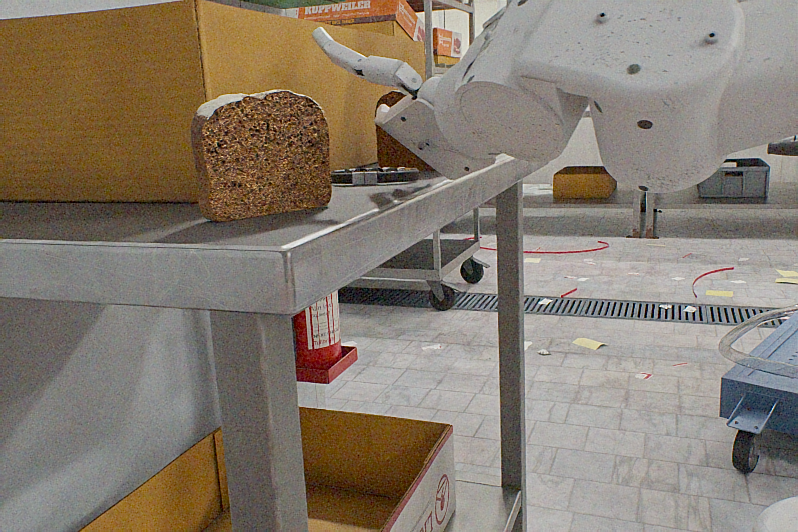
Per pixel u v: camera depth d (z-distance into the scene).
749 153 6.656
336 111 0.825
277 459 0.484
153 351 1.364
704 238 4.524
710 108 0.375
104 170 0.648
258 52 0.667
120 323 1.280
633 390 2.289
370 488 1.335
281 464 0.489
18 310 1.081
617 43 0.375
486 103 0.440
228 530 1.242
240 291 0.422
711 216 5.273
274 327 0.474
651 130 0.382
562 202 4.820
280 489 0.489
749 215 5.236
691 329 2.839
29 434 1.108
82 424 1.206
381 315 3.226
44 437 1.135
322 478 1.368
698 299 3.235
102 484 1.254
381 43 0.941
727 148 0.408
